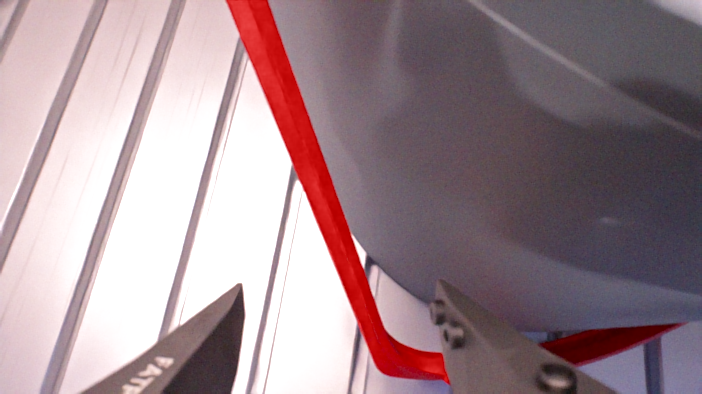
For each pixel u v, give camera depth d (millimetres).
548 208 107
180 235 306
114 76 344
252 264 301
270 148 328
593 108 73
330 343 286
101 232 313
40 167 332
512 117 87
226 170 322
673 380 284
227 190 317
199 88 343
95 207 311
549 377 76
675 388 283
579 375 81
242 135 331
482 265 168
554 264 134
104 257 300
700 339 292
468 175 118
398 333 289
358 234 284
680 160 72
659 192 81
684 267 103
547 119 82
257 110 338
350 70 130
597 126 75
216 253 303
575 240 114
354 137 167
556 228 113
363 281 187
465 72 87
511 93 82
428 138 118
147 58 350
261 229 309
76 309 296
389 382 280
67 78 346
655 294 127
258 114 337
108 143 326
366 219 236
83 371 277
